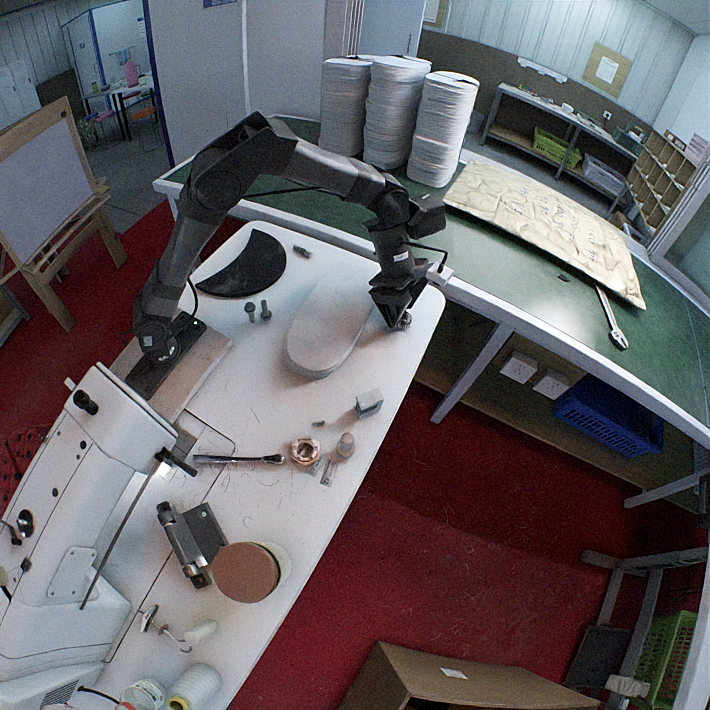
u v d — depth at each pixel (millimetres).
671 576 947
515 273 801
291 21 878
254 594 278
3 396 1166
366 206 460
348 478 520
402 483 1247
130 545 407
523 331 745
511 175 1080
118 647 298
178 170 968
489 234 878
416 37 2002
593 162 2922
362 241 798
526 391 1286
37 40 1839
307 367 578
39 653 157
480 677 649
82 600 253
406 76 716
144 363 548
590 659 716
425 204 522
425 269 552
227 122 1444
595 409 1038
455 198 897
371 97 804
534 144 2857
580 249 839
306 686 774
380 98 785
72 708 84
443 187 992
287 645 867
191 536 418
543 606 965
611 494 1234
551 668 788
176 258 393
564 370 840
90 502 260
